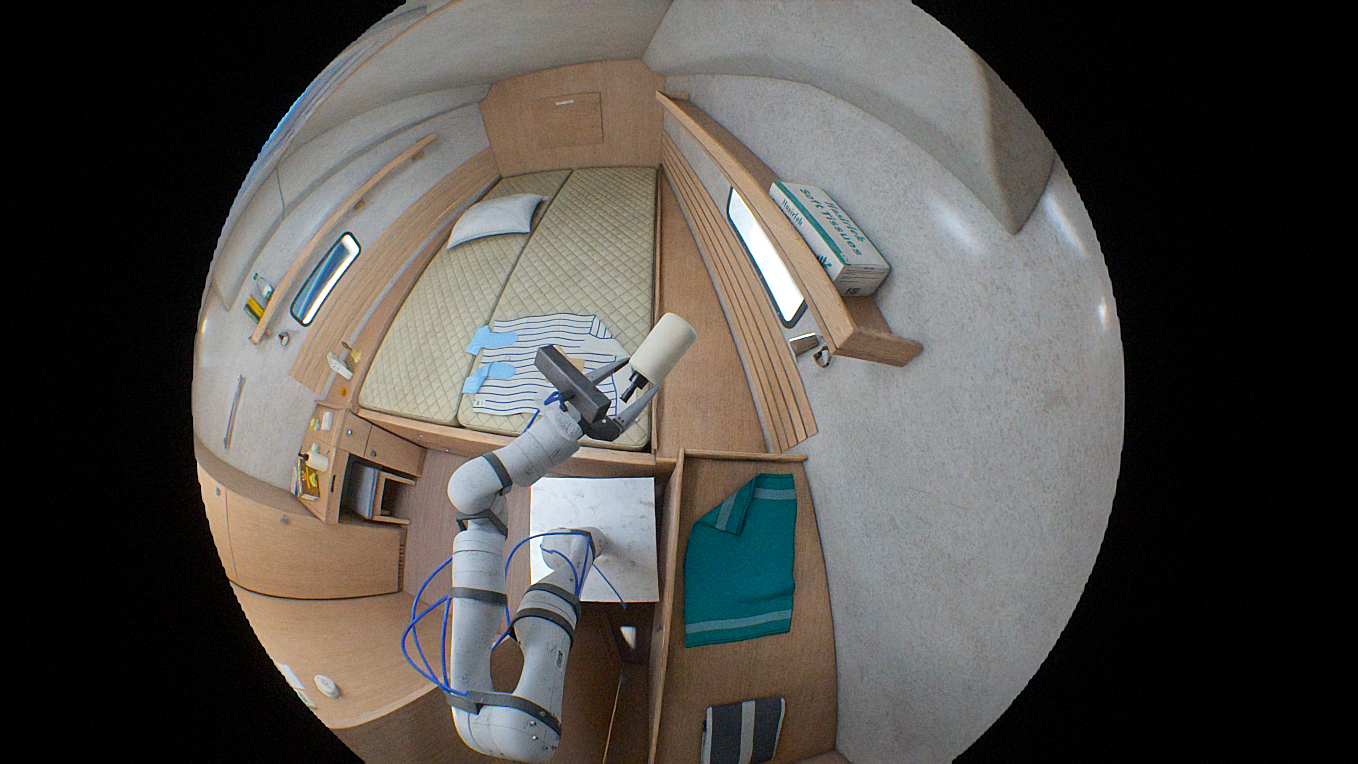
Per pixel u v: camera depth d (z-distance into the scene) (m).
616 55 0.855
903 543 0.366
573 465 1.189
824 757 0.305
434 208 1.309
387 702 0.261
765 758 0.337
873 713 0.280
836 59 0.152
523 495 1.535
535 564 0.786
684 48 0.492
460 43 0.278
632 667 1.126
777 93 0.414
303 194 0.364
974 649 0.130
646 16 0.381
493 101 1.098
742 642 0.547
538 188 1.589
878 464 0.446
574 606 0.366
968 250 0.196
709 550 0.641
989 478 0.205
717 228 1.030
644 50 0.779
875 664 0.353
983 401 0.219
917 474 0.348
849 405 0.524
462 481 0.320
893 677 0.282
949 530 0.267
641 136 1.489
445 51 0.285
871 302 0.397
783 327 0.745
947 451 0.286
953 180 0.170
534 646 0.255
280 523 0.404
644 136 1.488
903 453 0.381
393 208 1.016
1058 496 0.081
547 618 0.310
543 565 0.787
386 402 0.962
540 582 0.389
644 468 1.070
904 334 0.353
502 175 1.705
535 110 1.233
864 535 0.480
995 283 0.169
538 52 0.625
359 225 0.845
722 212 0.960
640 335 1.106
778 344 0.776
